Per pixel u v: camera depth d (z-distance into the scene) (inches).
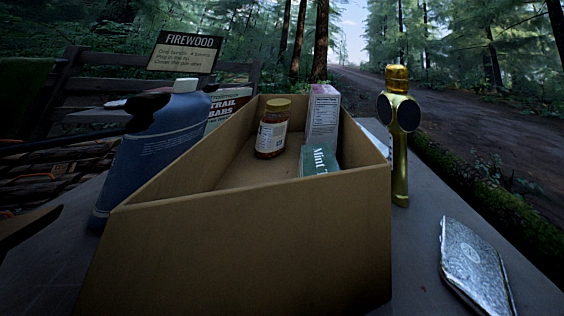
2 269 5.56
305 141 14.24
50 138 3.84
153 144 7.94
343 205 5.73
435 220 8.74
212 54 33.44
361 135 9.75
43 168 34.06
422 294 5.82
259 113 16.61
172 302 3.91
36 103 45.42
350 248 5.51
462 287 5.75
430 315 5.34
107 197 7.08
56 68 48.17
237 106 15.40
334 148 12.52
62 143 3.83
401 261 6.76
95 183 9.23
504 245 7.75
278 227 4.95
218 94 14.13
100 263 3.68
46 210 4.18
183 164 6.23
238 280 4.39
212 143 8.31
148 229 4.04
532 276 6.63
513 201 37.73
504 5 202.04
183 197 4.43
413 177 12.03
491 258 6.68
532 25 225.95
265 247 4.74
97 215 6.92
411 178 11.91
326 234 5.35
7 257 5.87
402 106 10.12
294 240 5.02
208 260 4.28
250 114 14.65
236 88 16.01
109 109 23.73
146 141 7.83
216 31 393.57
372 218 5.98
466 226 8.55
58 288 5.24
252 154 12.90
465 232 7.64
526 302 5.85
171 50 31.66
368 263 5.59
